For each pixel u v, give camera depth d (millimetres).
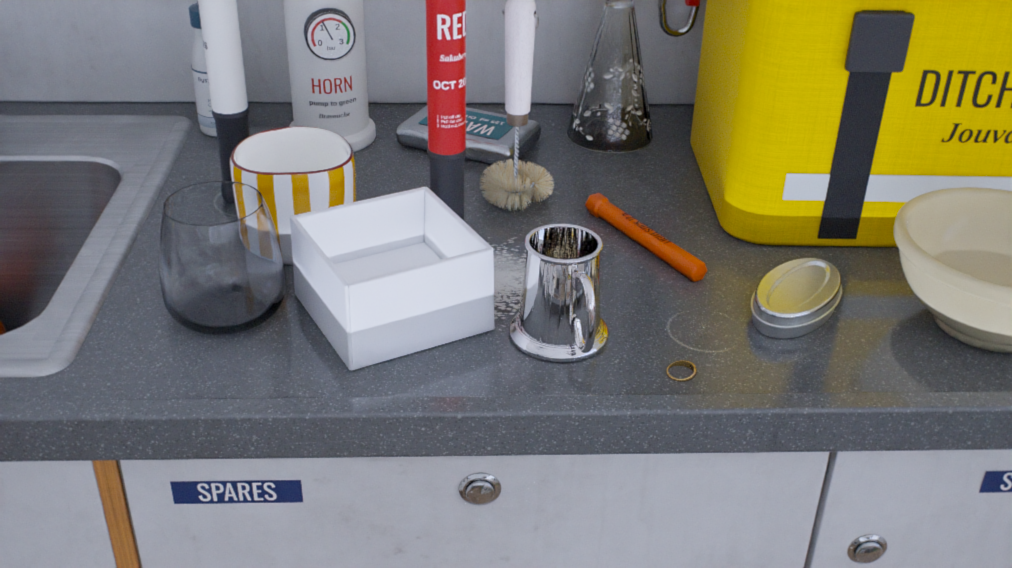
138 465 702
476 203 951
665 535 756
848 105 828
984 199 832
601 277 849
